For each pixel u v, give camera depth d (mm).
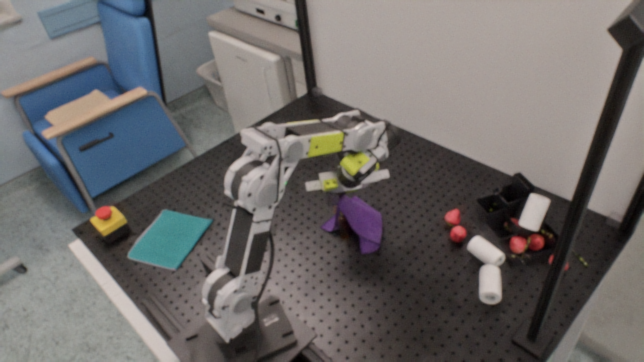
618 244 1119
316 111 1687
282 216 1298
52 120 2657
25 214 2804
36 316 2234
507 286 1060
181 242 1254
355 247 1188
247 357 938
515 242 1102
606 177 1132
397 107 1522
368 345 983
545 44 1067
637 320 1537
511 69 1160
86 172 2458
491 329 985
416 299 1056
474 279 1082
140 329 1070
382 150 987
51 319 2212
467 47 1216
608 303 1585
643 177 1038
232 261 865
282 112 1704
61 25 2722
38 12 2617
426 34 1287
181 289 1141
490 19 1130
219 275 874
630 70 550
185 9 3233
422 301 1051
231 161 1511
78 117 2323
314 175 1418
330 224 1255
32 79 2697
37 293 2339
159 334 1052
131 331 2119
